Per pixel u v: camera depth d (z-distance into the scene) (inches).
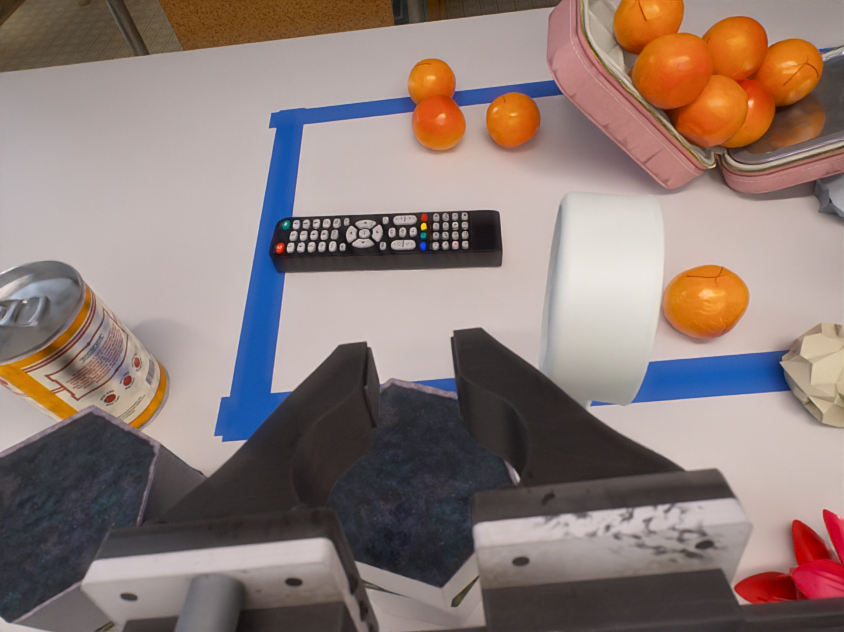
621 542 3.26
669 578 3.44
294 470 4.54
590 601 3.39
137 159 22.12
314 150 21.39
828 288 15.24
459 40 25.63
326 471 5.30
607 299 7.05
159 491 8.37
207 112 23.80
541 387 4.94
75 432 8.84
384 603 9.80
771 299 15.19
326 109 23.07
